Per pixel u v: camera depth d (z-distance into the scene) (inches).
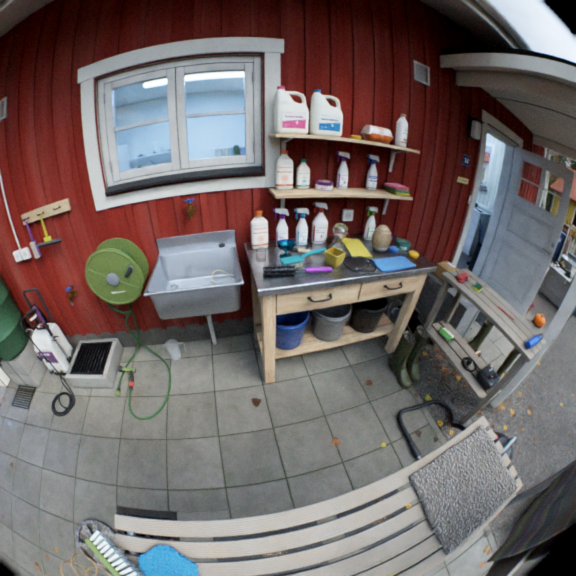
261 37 35.89
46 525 16.55
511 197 73.10
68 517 22.69
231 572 11.50
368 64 42.28
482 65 27.39
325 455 47.63
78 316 64.34
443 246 81.72
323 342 68.88
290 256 53.24
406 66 42.54
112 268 49.42
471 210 74.30
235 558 25.46
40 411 46.29
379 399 59.75
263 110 46.74
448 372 63.70
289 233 65.73
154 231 56.47
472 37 32.04
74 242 51.55
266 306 50.33
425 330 62.80
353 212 64.12
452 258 86.17
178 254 59.15
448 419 49.91
